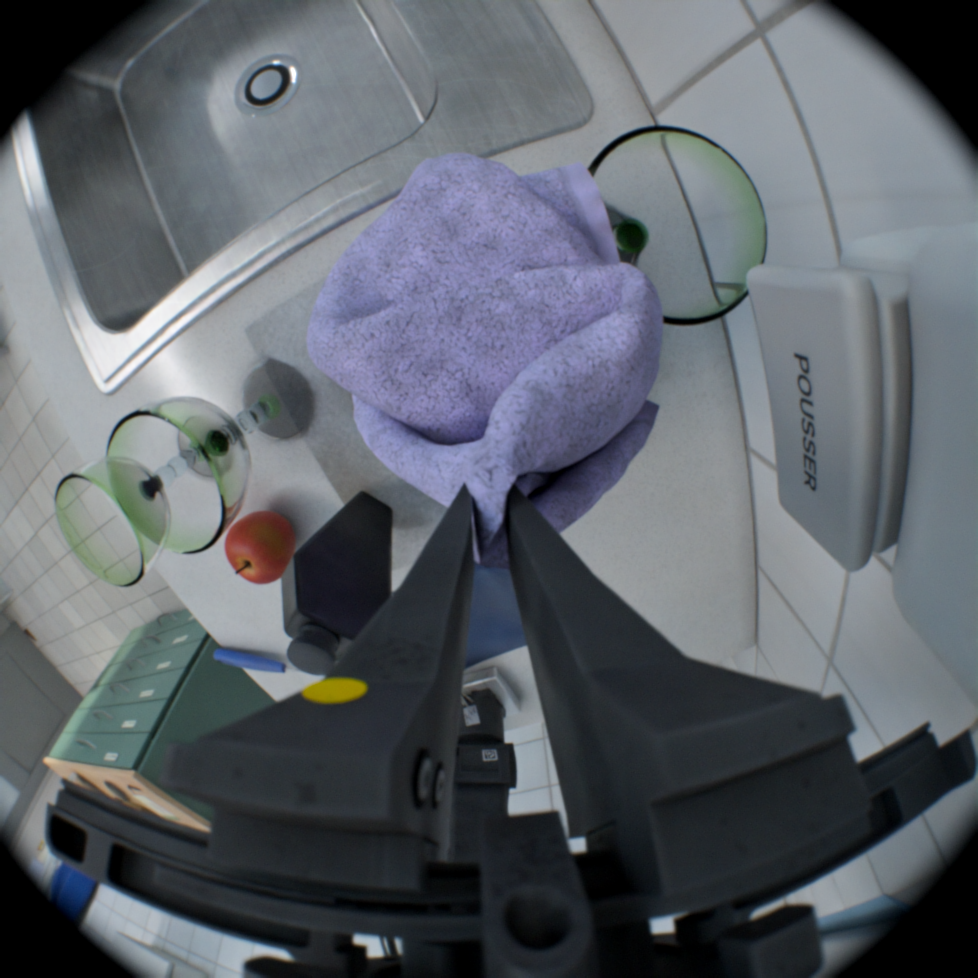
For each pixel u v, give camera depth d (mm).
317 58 304
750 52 110
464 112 231
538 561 78
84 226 264
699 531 396
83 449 342
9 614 1803
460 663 84
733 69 129
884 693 200
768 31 90
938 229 69
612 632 63
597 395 112
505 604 417
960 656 56
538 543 83
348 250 144
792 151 135
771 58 103
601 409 114
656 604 439
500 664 476
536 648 85
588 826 57
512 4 183
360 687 53
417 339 131
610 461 167
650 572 418
